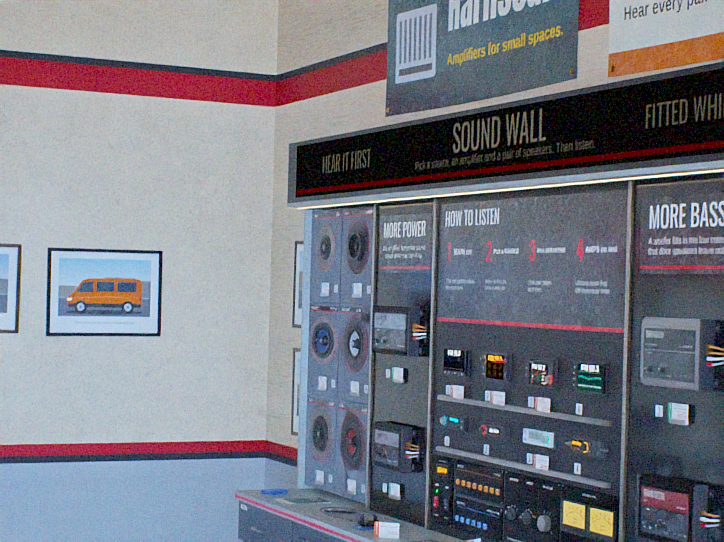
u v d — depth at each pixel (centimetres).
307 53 796.4
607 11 549.9
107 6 792.7
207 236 817.0
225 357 821.5
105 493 792.2
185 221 811.6
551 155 503.8
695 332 443.0
